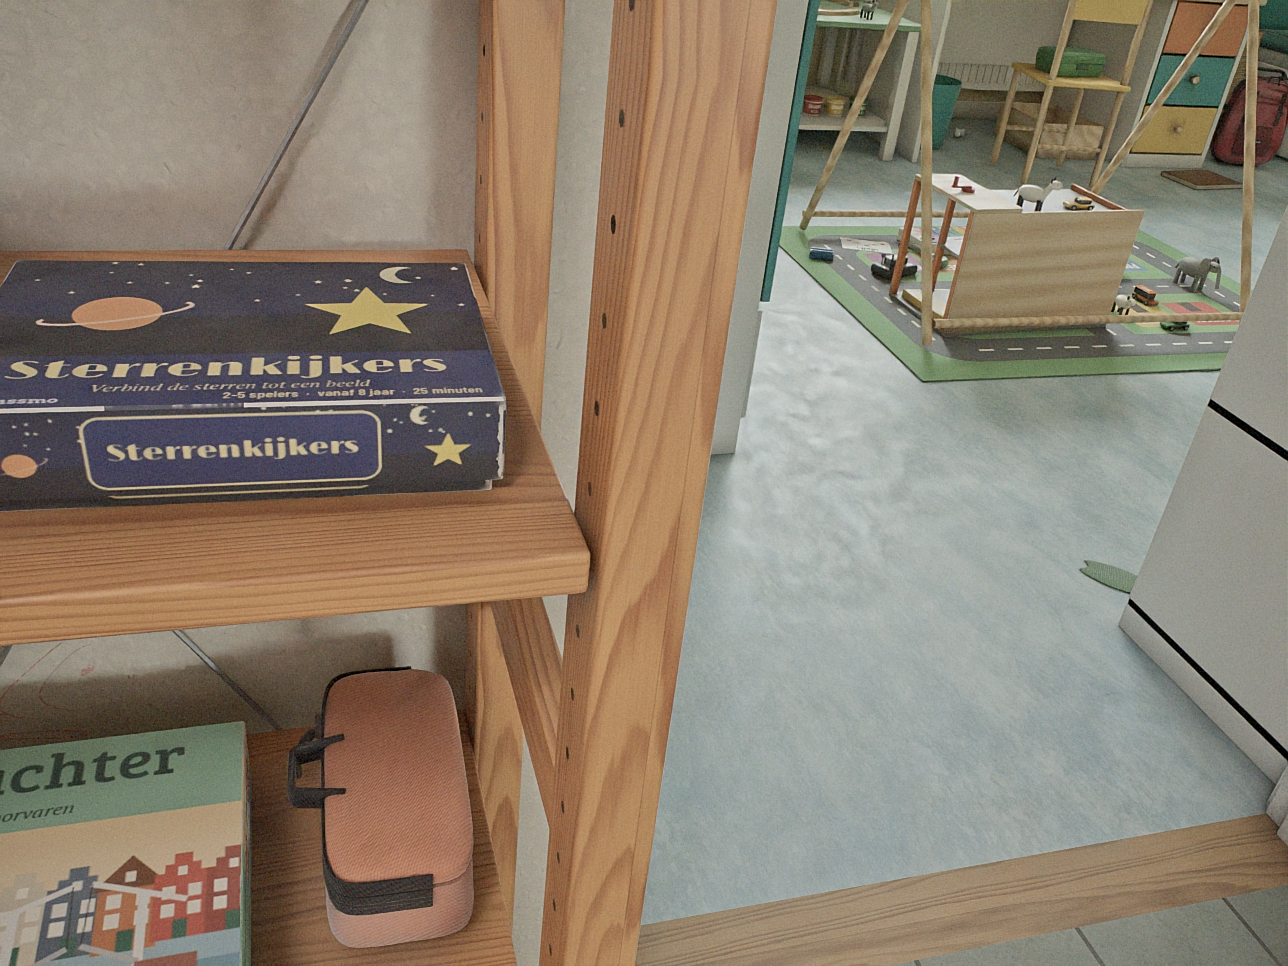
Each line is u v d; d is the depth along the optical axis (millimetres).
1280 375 1415
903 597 1742
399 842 604
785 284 2862
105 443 362
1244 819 1405
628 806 454
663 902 1215
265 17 550
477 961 629
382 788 635
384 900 593
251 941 626
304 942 629
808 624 1660
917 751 1452
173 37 544
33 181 561
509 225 577
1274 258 1413
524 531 390
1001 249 2567
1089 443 2258
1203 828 1385
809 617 1675
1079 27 4467
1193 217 3780
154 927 561
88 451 362
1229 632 1520
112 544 361
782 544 1836
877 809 1360
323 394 377
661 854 1270
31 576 344
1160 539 1634
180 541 366
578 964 501
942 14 3794
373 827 612
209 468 375
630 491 371
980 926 1228
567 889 479
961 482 2070
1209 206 3922
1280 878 1328
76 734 743
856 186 3706
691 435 366
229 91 563
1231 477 1501
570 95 610
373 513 391
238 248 605
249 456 377
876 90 4253
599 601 394
